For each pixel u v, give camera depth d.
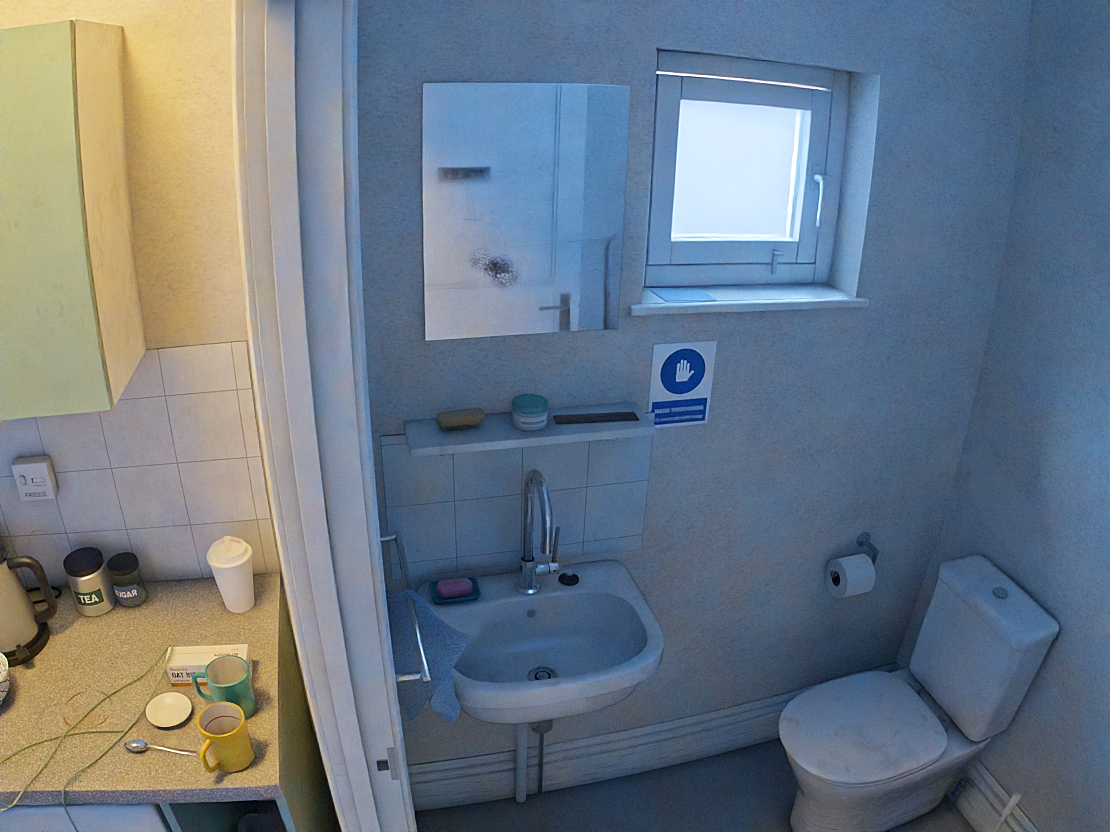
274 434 0.871
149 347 1.416
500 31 1.352
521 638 1.790
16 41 0.881
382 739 1.106
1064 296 1.670
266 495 1.601
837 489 2.026
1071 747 1.644
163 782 1.110
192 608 1.538
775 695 2.324
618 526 1.870
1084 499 1.648
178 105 1.251
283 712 1.377
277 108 0.720
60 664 1.323
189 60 1.222
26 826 1.074
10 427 1.379
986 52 1.610
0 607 1.262
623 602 1.771
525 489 1.672
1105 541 1.578
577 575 1.832
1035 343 1.789
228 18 1.211
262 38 0.695
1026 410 1.841
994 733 1.809
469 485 1.719
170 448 1.501
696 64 1.580
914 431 2.022
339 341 0.848
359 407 0.892
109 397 1.148
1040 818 1.724
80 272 1.051
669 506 1.894
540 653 1.782
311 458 0.884
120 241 1.232
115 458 1.475
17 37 0.880
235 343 1.455
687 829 2.073
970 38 1.584
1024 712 1.831
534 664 1.751
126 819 1.118
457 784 2.100
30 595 1.501
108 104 1.120
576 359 1.669
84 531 1.516
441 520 1.737
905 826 2.015
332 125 0.752
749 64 1.607
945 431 2.058
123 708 1.249
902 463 2.058
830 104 1.700
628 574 1.848
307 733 1.737
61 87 0.931
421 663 1.243
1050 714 1.731
